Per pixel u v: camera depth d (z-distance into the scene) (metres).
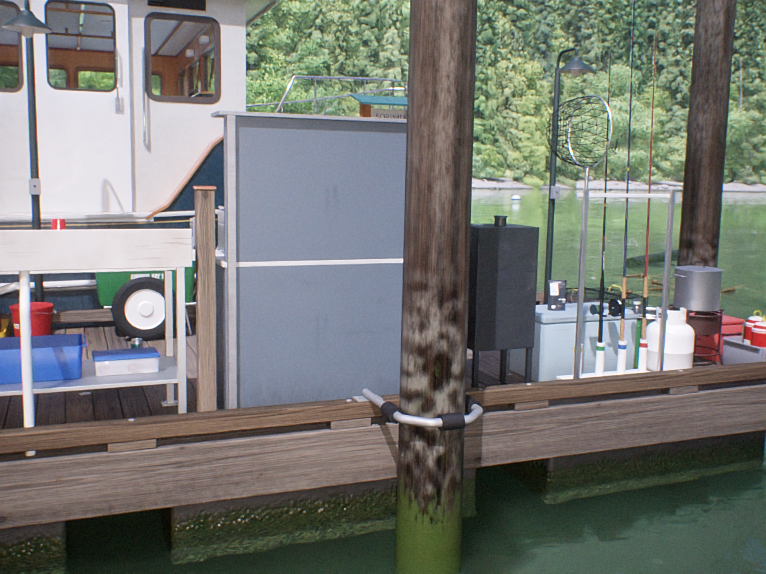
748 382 5.277
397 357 4.414
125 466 3.763
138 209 7.192
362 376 4.352
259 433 4.061
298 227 4.112
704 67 6.605
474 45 3.683
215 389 4.061
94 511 3.738
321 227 4.157
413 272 3.774
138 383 3.932
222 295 4.094
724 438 5.459
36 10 6.642
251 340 4.100
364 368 4.350
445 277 3.733
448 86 3.617
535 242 4.709
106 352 4.147
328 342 4.255
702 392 5.009
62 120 6.823
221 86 7.315
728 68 6.595
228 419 3.925
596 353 4.993
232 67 7.329
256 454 3.990
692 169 6.744
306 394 4.248
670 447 5.294
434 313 3.752
